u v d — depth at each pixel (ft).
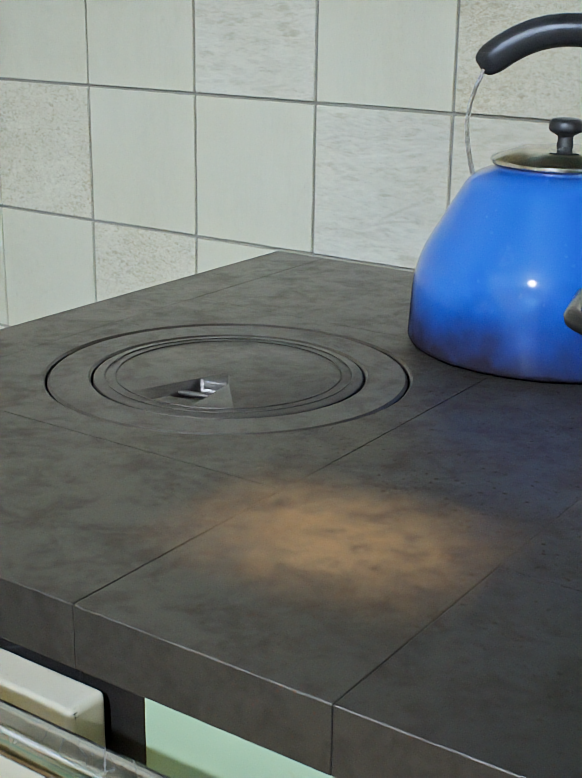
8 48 4.681
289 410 2.411
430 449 2.216
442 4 3.641
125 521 1.905
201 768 1.704
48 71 4.594
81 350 2.779
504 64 2.695
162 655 1.575
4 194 4.887
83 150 4.591
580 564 1.785
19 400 2.441
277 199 4.148
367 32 3.804
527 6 3.494
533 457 2.185
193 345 2.829
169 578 1.726
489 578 1.739
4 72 4.724
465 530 1.890
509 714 1.416
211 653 1.535
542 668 1.512
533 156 2.668
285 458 2.165
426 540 1.855
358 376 2.625
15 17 4.622
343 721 1.428
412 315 2.828
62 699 1.760
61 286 4.831
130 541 1.837
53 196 4.737
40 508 1.947
